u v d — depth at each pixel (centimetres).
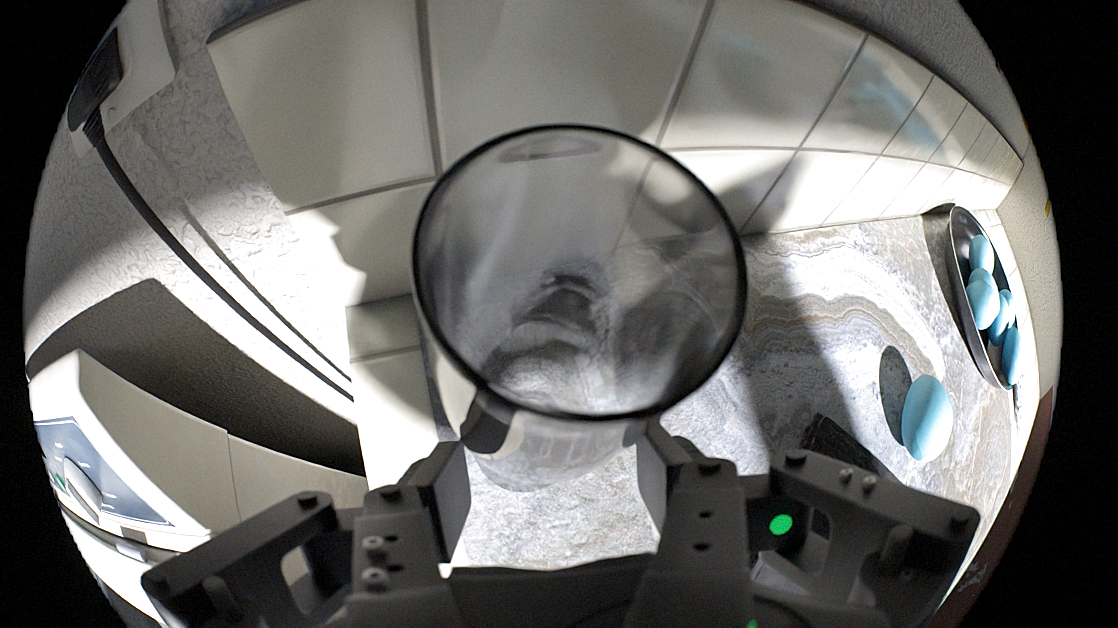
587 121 19.3
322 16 10.7
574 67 16.1
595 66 16.3
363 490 60.7
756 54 16.4
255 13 9.4
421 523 6.3
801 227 35.7
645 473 11.7
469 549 23.4
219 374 35.1
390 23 12.0
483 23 13.2
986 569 32.4
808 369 29.8
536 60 15.4
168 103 11.0
